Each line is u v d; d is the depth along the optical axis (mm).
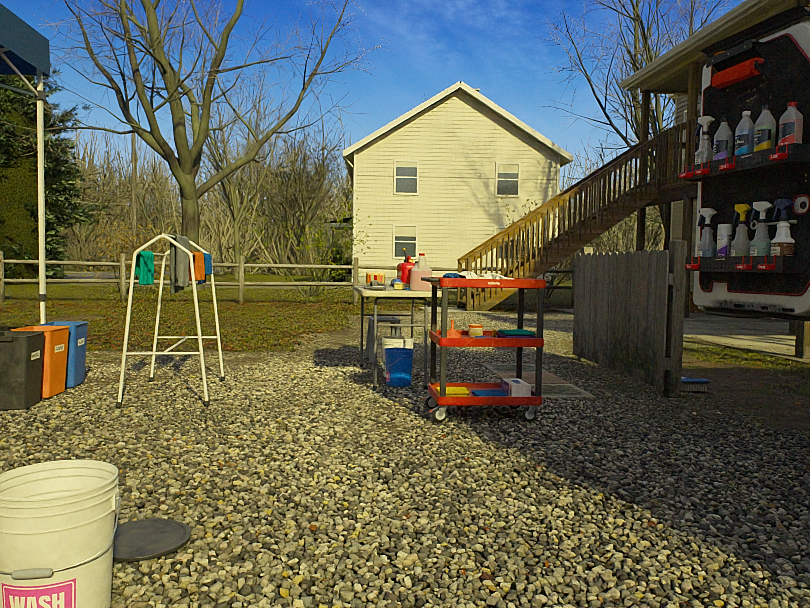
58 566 1557
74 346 4688
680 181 12842
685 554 2147
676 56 12558
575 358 6678
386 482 2826
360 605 1771
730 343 8317
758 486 2807
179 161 21046
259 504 2518
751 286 3120
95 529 1618
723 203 3307
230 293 19172
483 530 2303
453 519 2392
